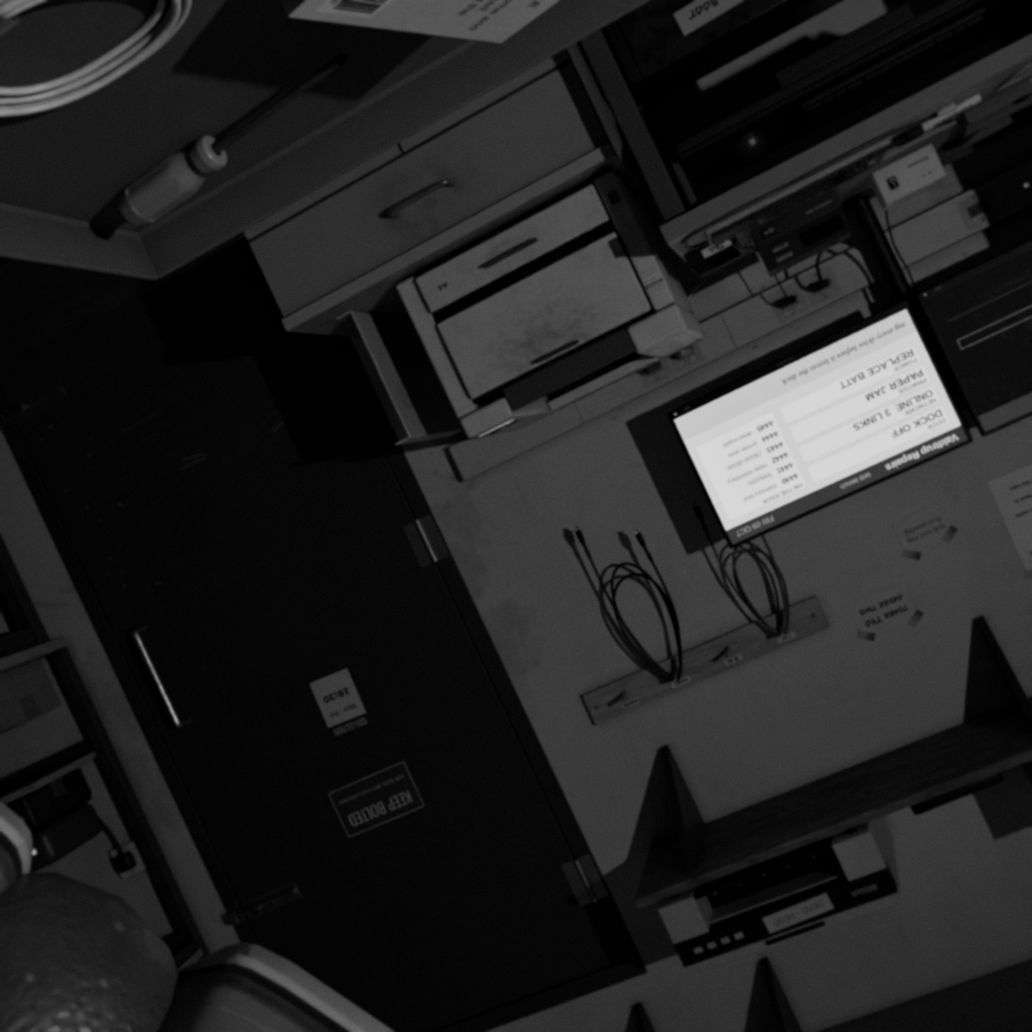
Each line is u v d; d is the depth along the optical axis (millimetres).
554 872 2740
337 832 2843
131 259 779
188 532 2852
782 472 2372
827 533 2545
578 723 2697
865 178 2088
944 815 2548
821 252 2369
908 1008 2568
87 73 563
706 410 2392
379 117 760
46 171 650
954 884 2557
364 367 2725
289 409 2770
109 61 570
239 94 667
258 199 781
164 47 580
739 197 1841
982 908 2550
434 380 2495
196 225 792
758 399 2368
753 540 2579
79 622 2937
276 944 2904
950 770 2293
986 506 2473
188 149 698
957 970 2572
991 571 2483
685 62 2298
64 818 2805
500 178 2036
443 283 2100
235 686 2864
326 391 2748
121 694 2932
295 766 2850
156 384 2834
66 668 2906
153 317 2820
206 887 2932
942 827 2551
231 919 2898
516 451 2637
